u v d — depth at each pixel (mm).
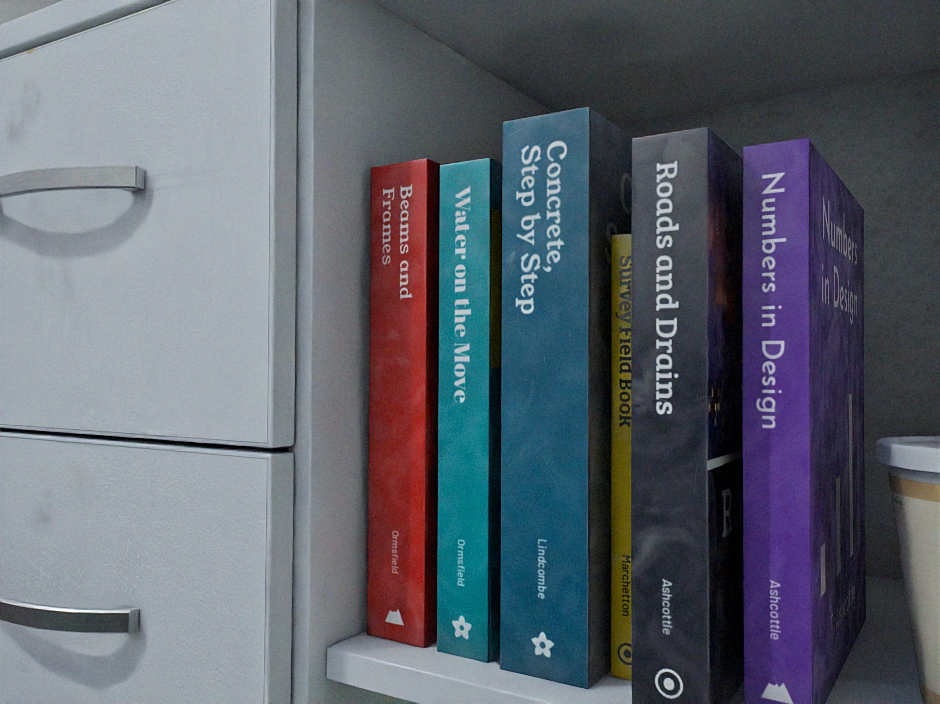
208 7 423
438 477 406
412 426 415
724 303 345
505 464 382
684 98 606
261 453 399
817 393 338
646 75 559
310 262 405
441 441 405
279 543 398
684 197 329
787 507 326
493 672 378
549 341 371
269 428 394
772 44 506
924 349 548
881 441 343
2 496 517
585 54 522
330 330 416
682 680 326
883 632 441
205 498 418
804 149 325
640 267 338
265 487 395
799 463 323
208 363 418
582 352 362
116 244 461
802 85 579
